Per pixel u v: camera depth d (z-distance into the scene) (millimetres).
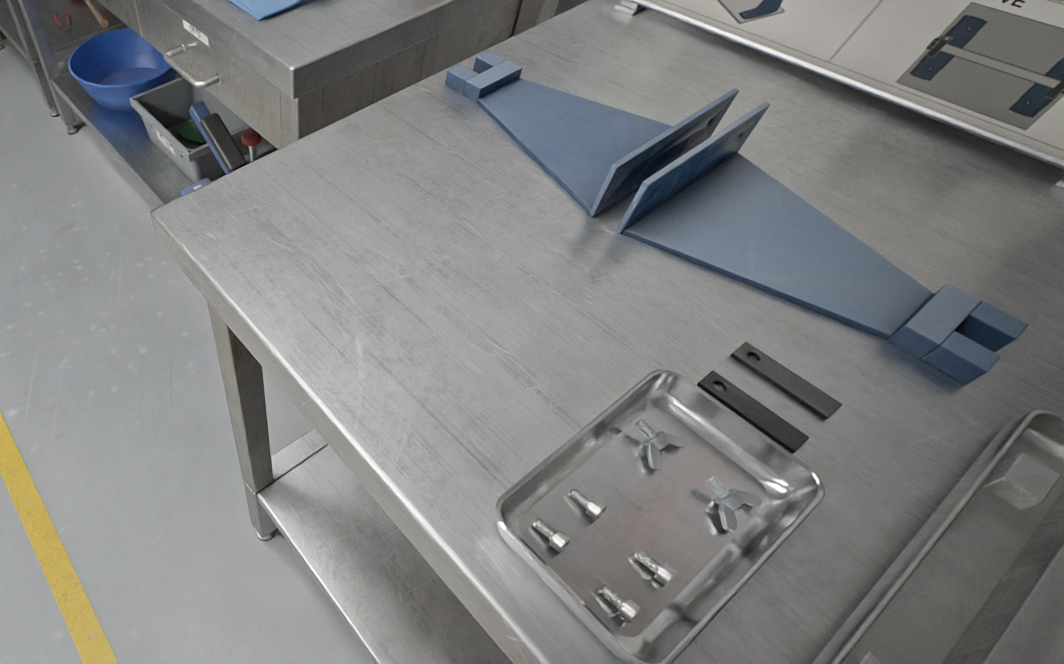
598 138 534
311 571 861
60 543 1149
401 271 458
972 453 346
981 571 306
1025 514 321
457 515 342
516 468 357
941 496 332
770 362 386
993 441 341
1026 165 489
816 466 347
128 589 1091
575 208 489
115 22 2021
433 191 512
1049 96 473
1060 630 267
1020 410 360
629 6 675
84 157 1900
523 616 308
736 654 292
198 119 1141
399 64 838
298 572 1092
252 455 826
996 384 372
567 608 309
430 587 831
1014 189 473
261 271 466
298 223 497
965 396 368
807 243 445
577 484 345
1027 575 289
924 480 338
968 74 502
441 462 362
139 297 1524
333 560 860
